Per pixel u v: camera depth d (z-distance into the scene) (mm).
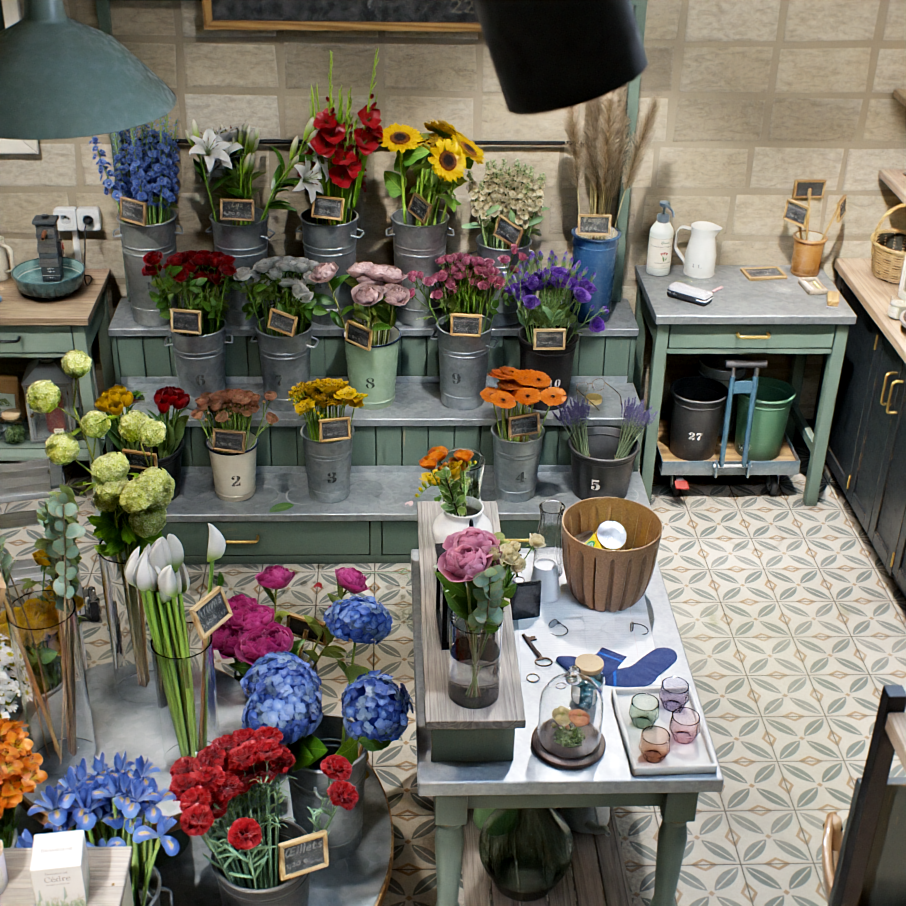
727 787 3978
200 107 4938
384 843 3366
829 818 2655
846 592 4830
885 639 4599
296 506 4851
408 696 3008
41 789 3033
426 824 3832
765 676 4420
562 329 4801
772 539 5117
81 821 2729
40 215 4947
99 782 2791
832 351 4989
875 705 4305
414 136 4692
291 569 4896
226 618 2916
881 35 4896
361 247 5229
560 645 3347
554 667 3273
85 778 2779
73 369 2934
